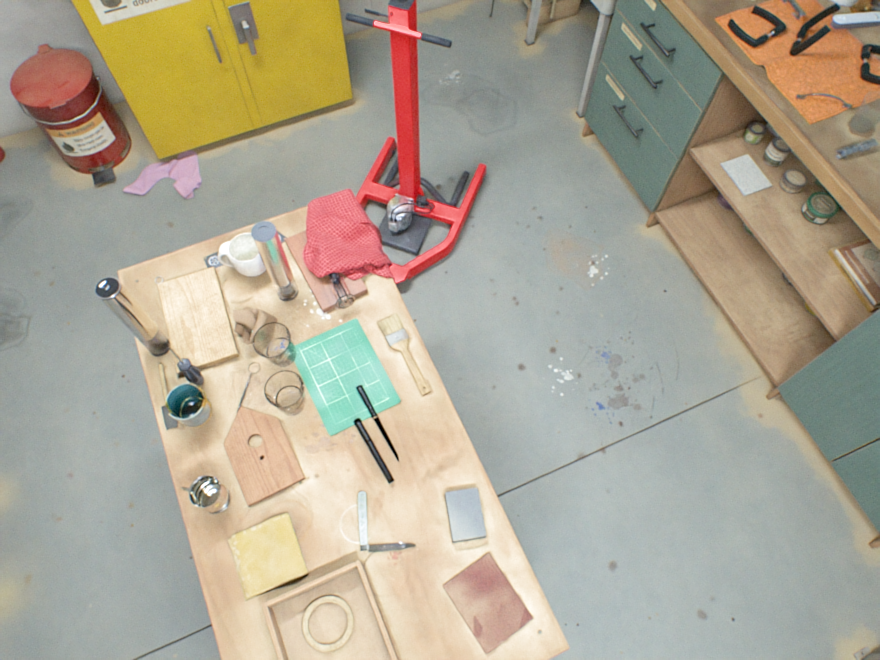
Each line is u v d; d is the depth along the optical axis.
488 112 2.989
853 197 1.669
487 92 3.044
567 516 2.193
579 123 2.965
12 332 2.477
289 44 2.560
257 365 1.493
